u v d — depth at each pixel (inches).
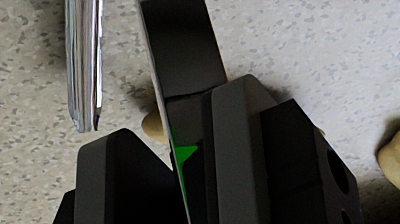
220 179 4.83
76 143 13.38
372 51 13.27
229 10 12.01
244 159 4.83
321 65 13.26
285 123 5.05
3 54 11.71
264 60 12.90
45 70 12.10
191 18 6.05
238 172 4.80
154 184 5.64
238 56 12.72
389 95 14.16
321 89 13.68
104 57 12.16
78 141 13.36
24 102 12.48
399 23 12.93
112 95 12.76
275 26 12.43
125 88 12.71
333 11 12.45
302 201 4.69
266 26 12.39
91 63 11.09
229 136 4.97
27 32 11.51
